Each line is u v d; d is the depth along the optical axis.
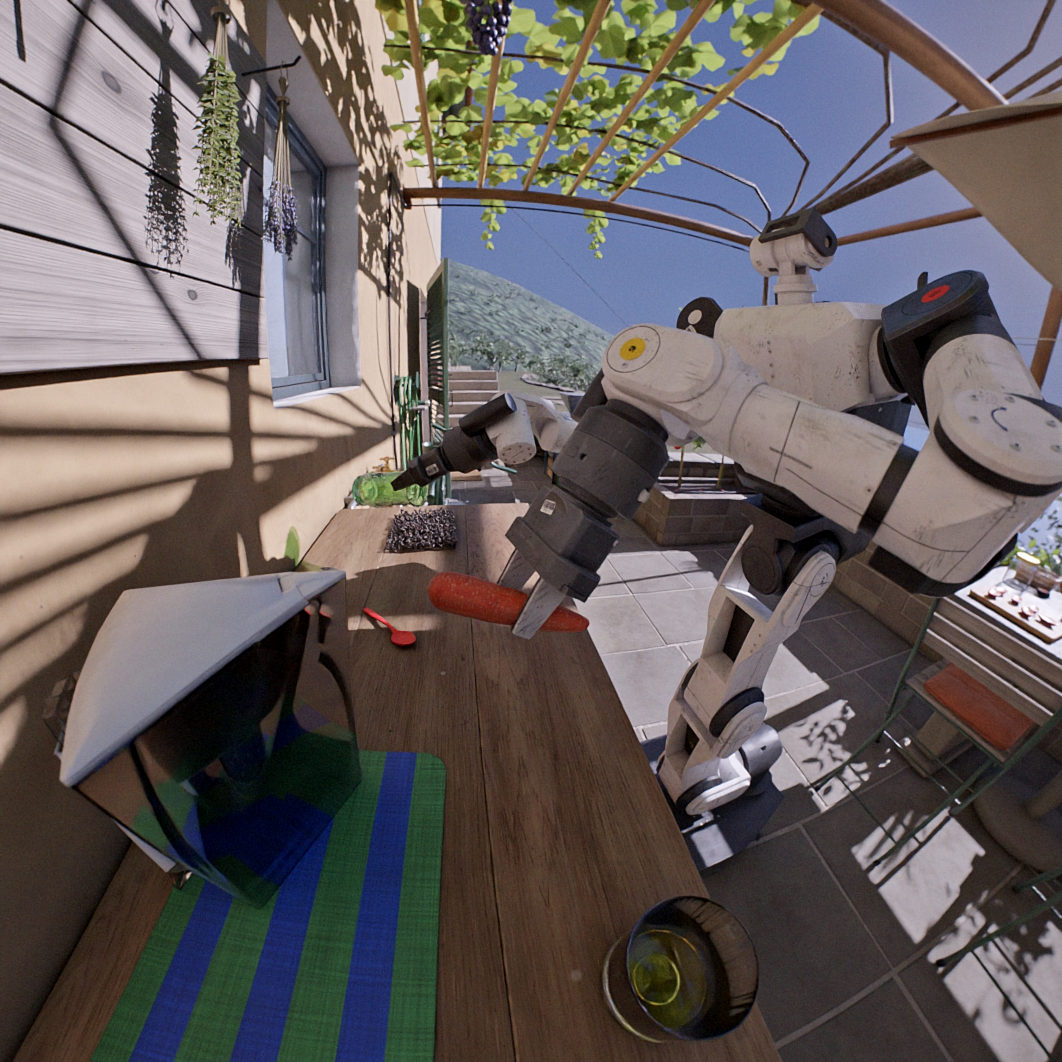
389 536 0.931
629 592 2.327
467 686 0.520
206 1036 0.134
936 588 0.186
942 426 0.149
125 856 0.230
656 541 3.013
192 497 0.451
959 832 0.760
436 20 0.785
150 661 0.172
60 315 0.200
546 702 0.497
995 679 0.610
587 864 0.298
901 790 0.960
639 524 3.298
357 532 0.981
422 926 0.239
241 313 0.506
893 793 0.958
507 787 0.379
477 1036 0.167
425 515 1.045
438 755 0.414
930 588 0.188
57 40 0.119
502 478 4.491
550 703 0.496
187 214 0.328
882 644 1.740
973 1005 0.383
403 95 1.560
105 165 0.199
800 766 1.150
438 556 0.873
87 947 0.156
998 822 0.707
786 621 0.564
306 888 0.253
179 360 0.376
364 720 0.451
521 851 0.312
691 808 0.820
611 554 2.785
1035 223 0.518
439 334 2.789
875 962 0.534
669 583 2.421
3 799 0.148
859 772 1.072
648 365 0.276
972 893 0.592
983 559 0.155
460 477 4.472
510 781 0.386
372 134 1.130
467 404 5.952
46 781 0.185
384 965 0.206
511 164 1.848
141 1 0.162
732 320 0.486
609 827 0.334
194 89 0.267
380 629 0.626
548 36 0.894
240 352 0.521
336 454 1.137
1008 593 0.864
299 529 0.850
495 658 0.576
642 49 0.892
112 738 0.131
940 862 0.700
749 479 0.566
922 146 0.522
